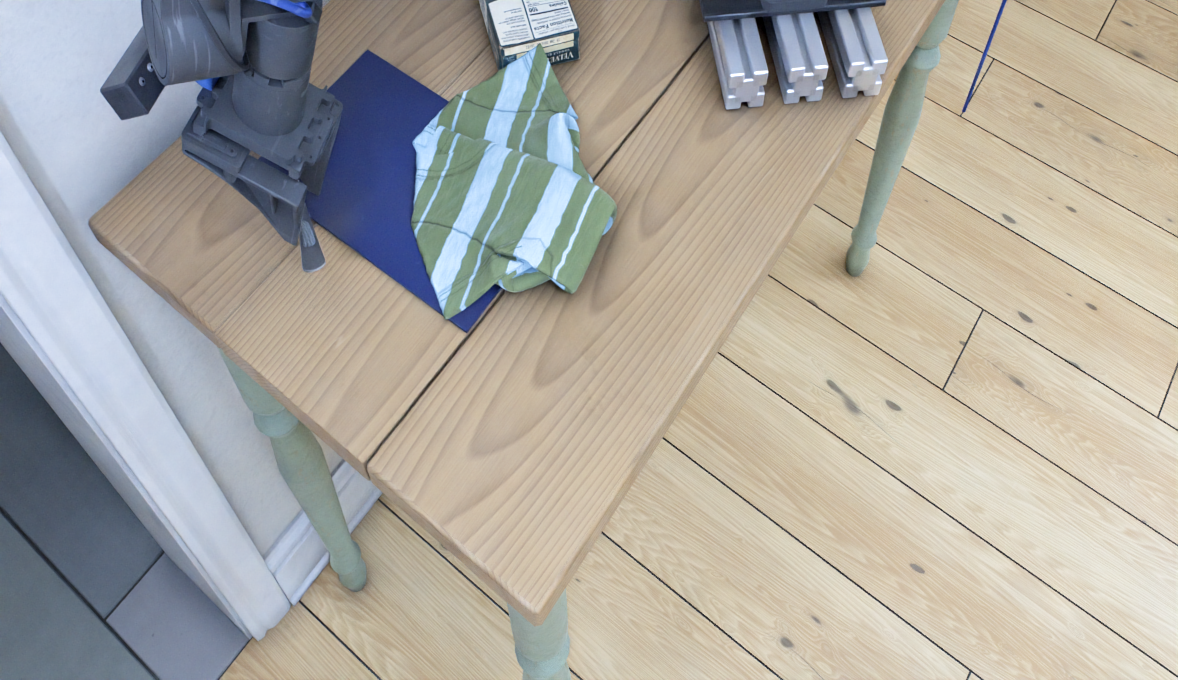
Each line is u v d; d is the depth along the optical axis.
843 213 1.932
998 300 1.833
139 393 1.046
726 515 1.618
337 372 0.819
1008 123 2.053
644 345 0.835
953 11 1.398
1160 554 1.591
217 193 0.912
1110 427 1.704
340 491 1.527
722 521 1.612
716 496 1.634
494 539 0.748
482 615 1.532
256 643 1.507
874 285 1.847
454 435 0.791
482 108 0.959
